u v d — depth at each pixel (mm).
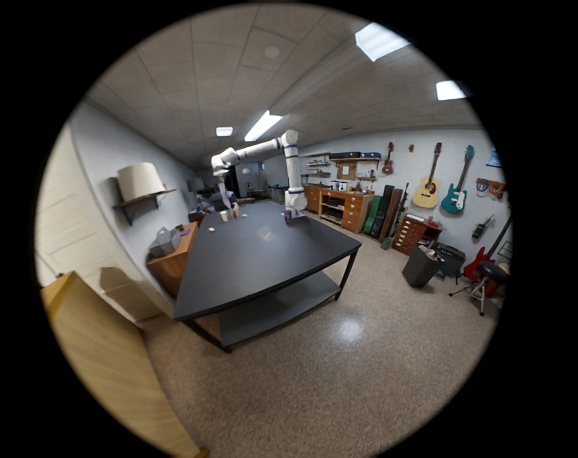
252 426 389
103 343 351
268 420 422
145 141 1013
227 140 2120
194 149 2171
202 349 847
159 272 893
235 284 612
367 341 777
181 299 525
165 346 816
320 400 498
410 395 339
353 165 2258
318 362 729
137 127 745
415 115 772
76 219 427
